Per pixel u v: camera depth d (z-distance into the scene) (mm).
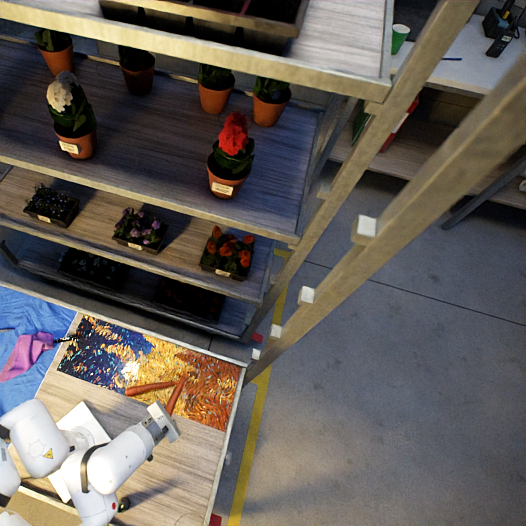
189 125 1080
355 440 1623
